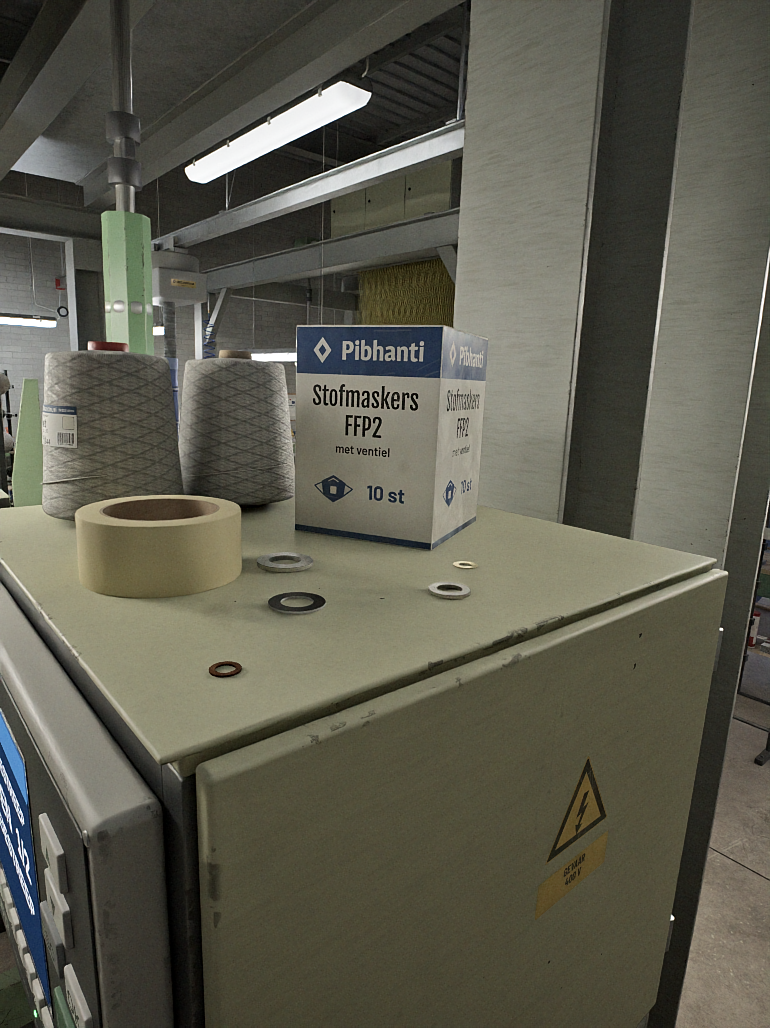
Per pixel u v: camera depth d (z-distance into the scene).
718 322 1.122
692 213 1.135
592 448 0.941
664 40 0.796
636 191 0.847
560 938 0.465
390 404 0.540
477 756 0.351
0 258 7.490
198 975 0.272
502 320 0.811
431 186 5.618
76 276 4.484
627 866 0.524
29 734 0.325
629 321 0.875
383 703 0.301
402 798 0.315
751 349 1.086
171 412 0.605
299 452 0.585
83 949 0.279
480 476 0.868
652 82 0.814
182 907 0.266
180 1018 0.287
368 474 0.560
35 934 0.390
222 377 0.644
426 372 0.522
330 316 10.676
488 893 0.386
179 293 4.881
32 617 0.452
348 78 2.479
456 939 0.372
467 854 0.362
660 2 0.794
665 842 0.572
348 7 2.139
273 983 0.280
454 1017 0.388
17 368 7.824
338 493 0.575
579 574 0.496
